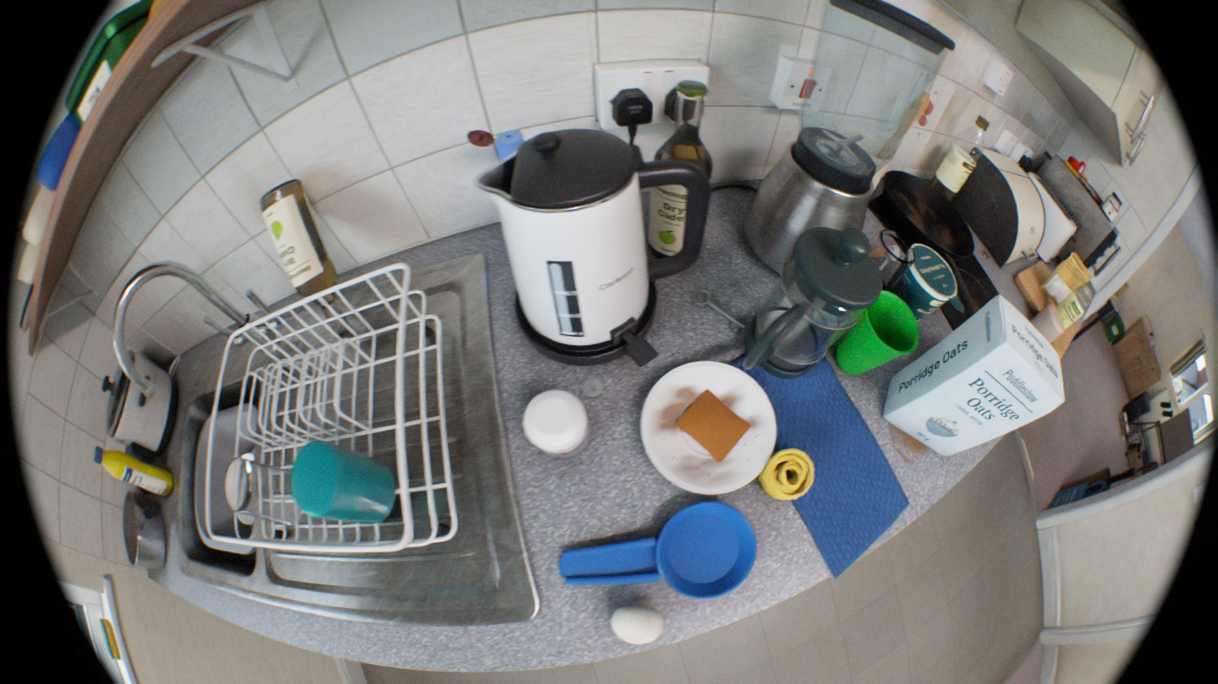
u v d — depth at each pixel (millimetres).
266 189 314
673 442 361
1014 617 570
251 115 217
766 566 299
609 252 293
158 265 180
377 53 250
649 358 375
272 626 214
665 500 341
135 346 308
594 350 410
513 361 420
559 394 337
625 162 259
